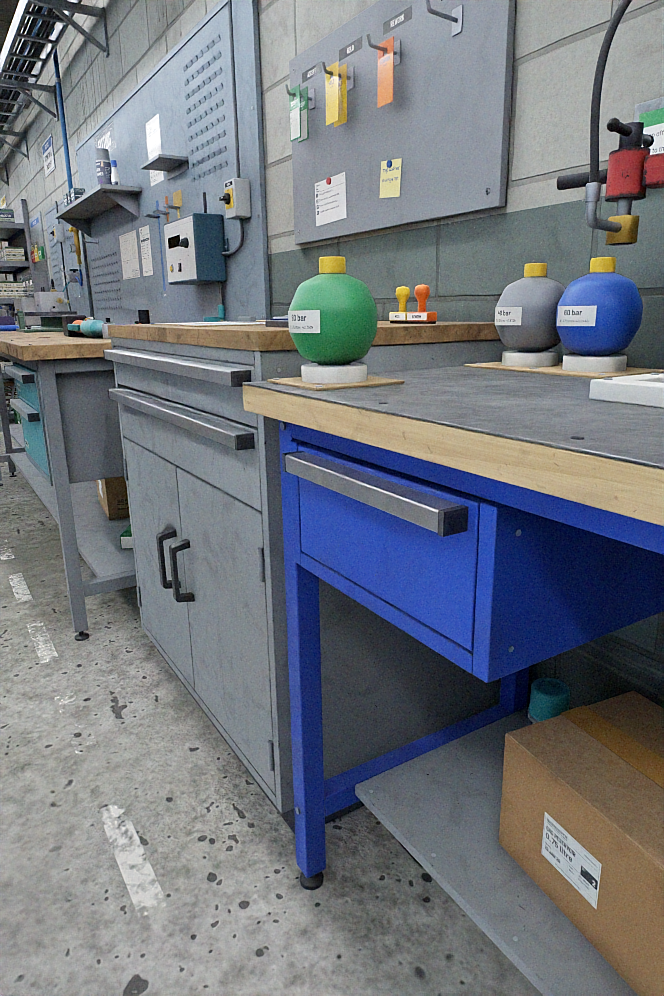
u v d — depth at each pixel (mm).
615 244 853
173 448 1427
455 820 1070
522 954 847
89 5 3224
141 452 1652
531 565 645
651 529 477
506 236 1261
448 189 1340
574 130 1103
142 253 3075
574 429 545
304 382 897
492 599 626
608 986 805
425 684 1353
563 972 823
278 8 1806
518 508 585
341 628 1201
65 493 1932
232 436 1060
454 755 1225
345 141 1608
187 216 2254
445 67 1295
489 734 1284
